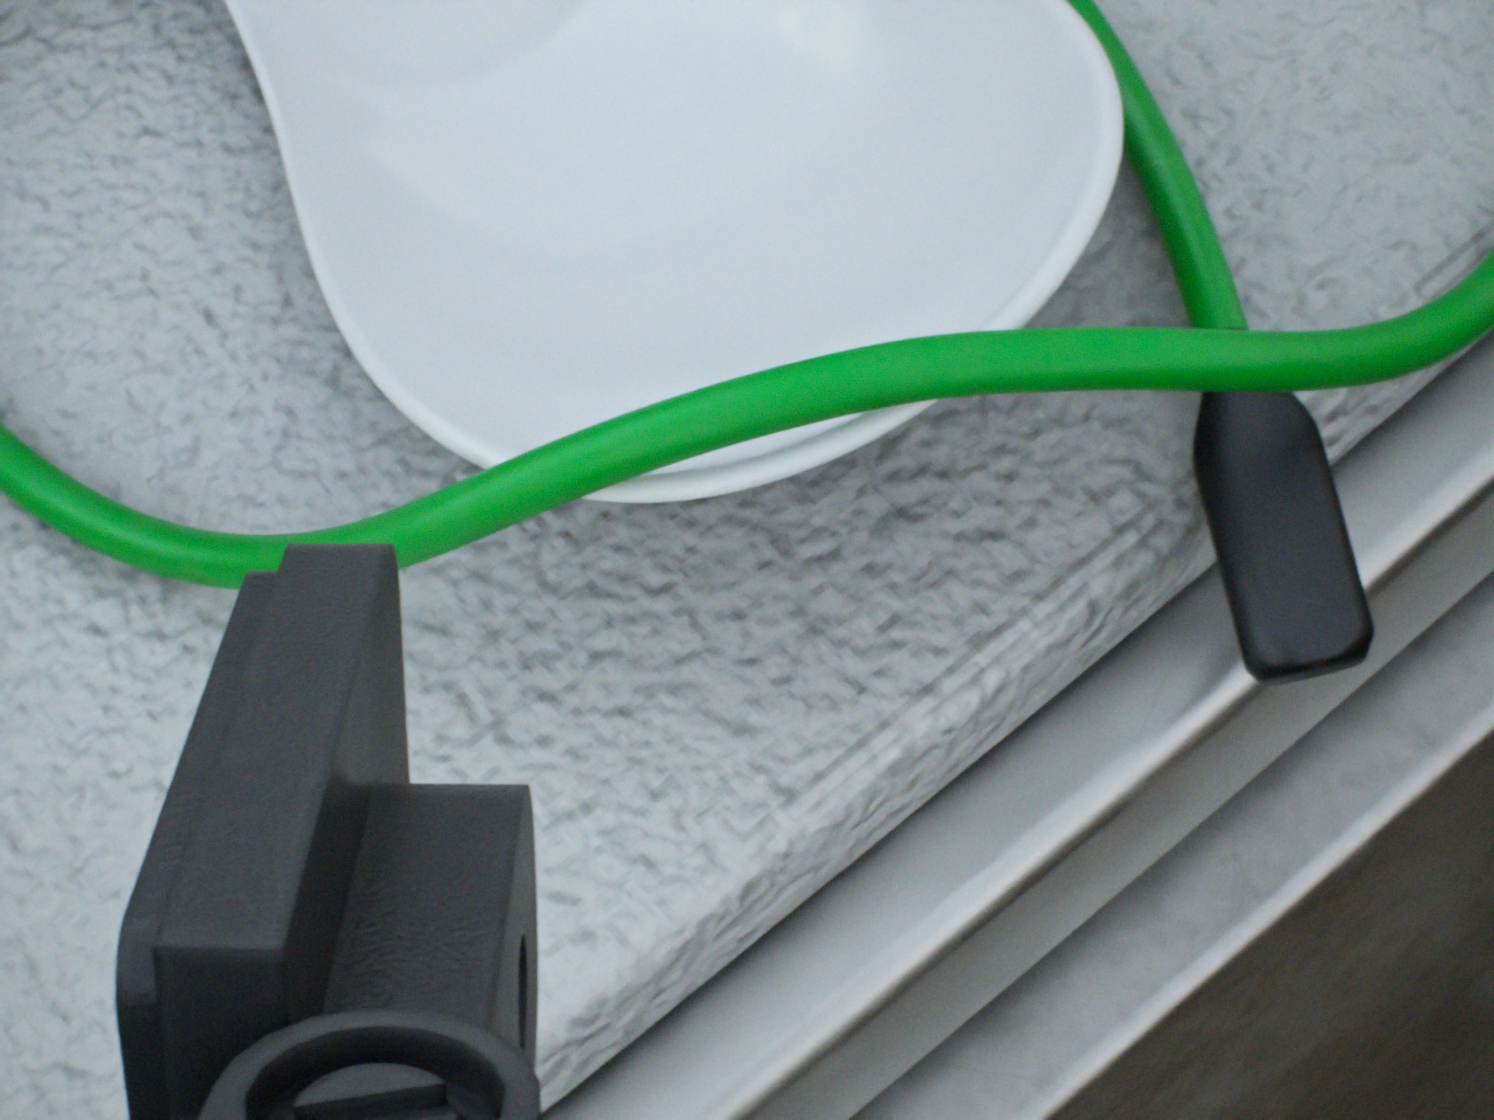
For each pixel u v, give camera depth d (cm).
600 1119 30.2
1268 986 35.8
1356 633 28.7
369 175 32.6
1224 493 29.3
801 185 31.4
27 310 33.6
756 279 30.8
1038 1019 33.8
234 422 32.5
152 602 31.6
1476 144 31.8
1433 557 32.5
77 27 35.4
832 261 30.4
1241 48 32.8
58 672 31.3
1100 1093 34.0
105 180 34.3
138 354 33.1
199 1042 11.2
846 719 29.8
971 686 29.9
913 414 26.9
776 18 32.4
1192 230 30.7
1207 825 34.6
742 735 29.9
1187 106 32.5
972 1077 33.6
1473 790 35.9
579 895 29.3
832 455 26.8
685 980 30.0
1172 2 33.2
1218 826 34.5
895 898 30.9
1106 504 30.5
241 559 29.9
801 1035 30.4
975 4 30.6
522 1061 10.8
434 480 31.7
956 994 32.0
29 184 34.4
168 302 33.3
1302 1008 37.8
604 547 31.1
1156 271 31.6
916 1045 32.3
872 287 29.7
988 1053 33.7
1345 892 35.1
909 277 29.4
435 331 30.7
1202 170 32.1
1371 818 34.3
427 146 33.1
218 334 33.0
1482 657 35.0
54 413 32.9
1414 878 37.0
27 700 31.2
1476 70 32.2
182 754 12.6
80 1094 29.1
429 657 30.8
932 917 30.8
